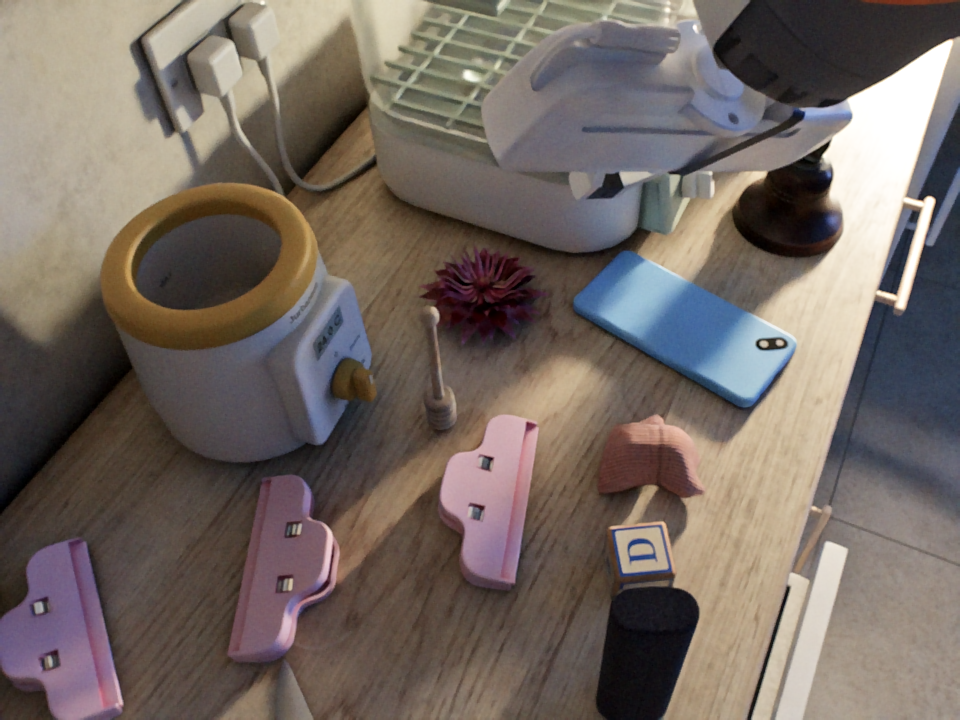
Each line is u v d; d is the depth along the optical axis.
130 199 0.609
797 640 0.688
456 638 0.511
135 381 0.636
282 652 0.506
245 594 0.525
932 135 1.037
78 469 0.593
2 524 0.570
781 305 0.653
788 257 0.682
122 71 0.567
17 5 0.486
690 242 0.696
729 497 0.559
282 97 0.726
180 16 0.586
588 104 0.394
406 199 0.721
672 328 0.632
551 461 0.581
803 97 0.378
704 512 0.553
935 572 1.412
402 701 0.491
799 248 0.676
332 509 0.566
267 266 0.588
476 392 0.617
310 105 0.765
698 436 0.587
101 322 0.622
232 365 0.506
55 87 0.525
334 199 0.745
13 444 0.585
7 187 0.517
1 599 0.538
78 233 0.577
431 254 0.701
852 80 0.364
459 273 0.654
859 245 0.686
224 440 0.554
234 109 0.637
